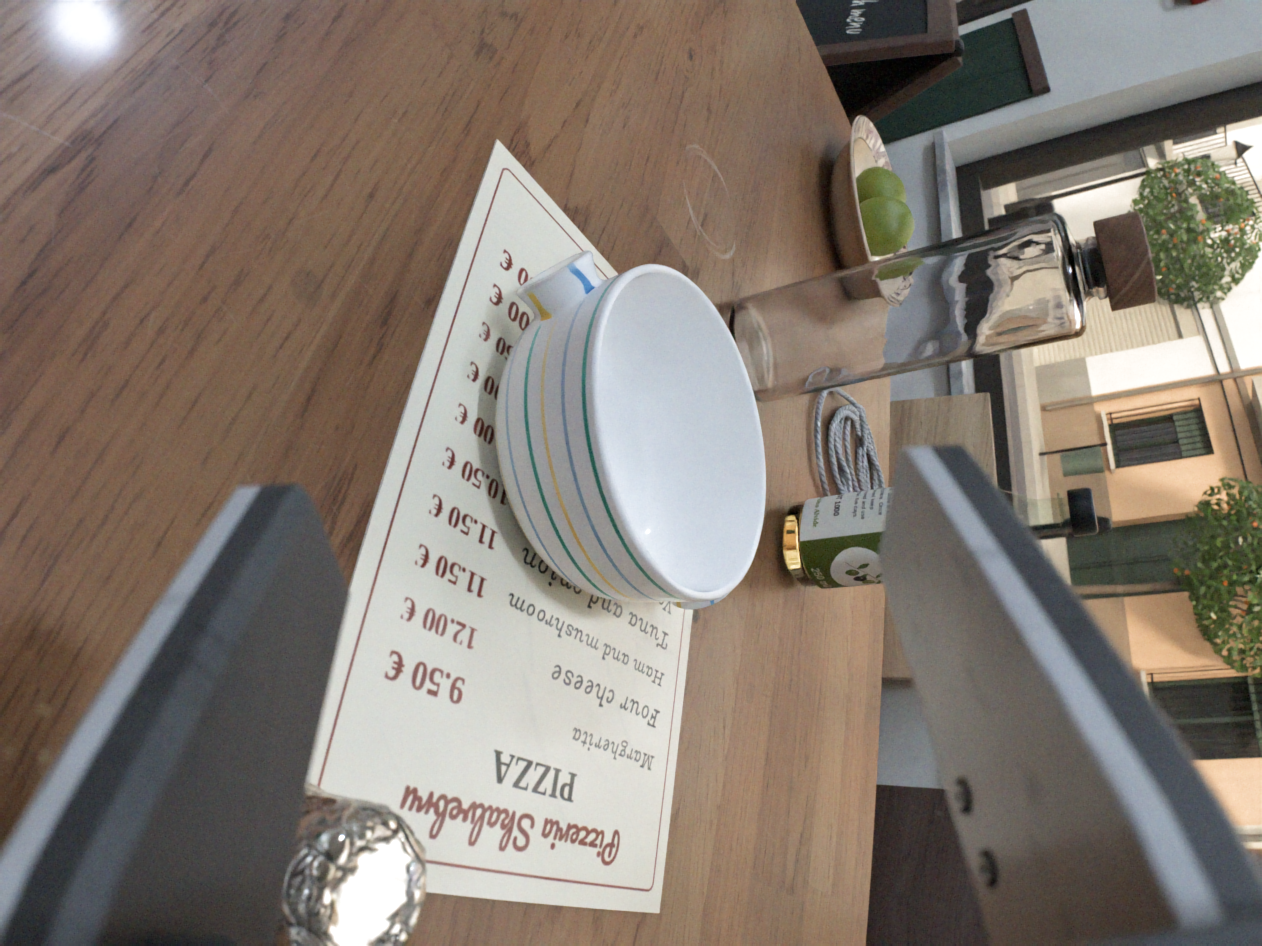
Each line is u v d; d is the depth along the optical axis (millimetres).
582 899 312
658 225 466
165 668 65
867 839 607
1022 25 1837
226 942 52
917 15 1228
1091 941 53
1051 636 64
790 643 533
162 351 205
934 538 83
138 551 192
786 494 568
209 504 211
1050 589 69
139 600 190
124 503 191
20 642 164
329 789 226
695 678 419
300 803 80
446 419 293
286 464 234
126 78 203
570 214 387
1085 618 65
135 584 190
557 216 375
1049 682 60
